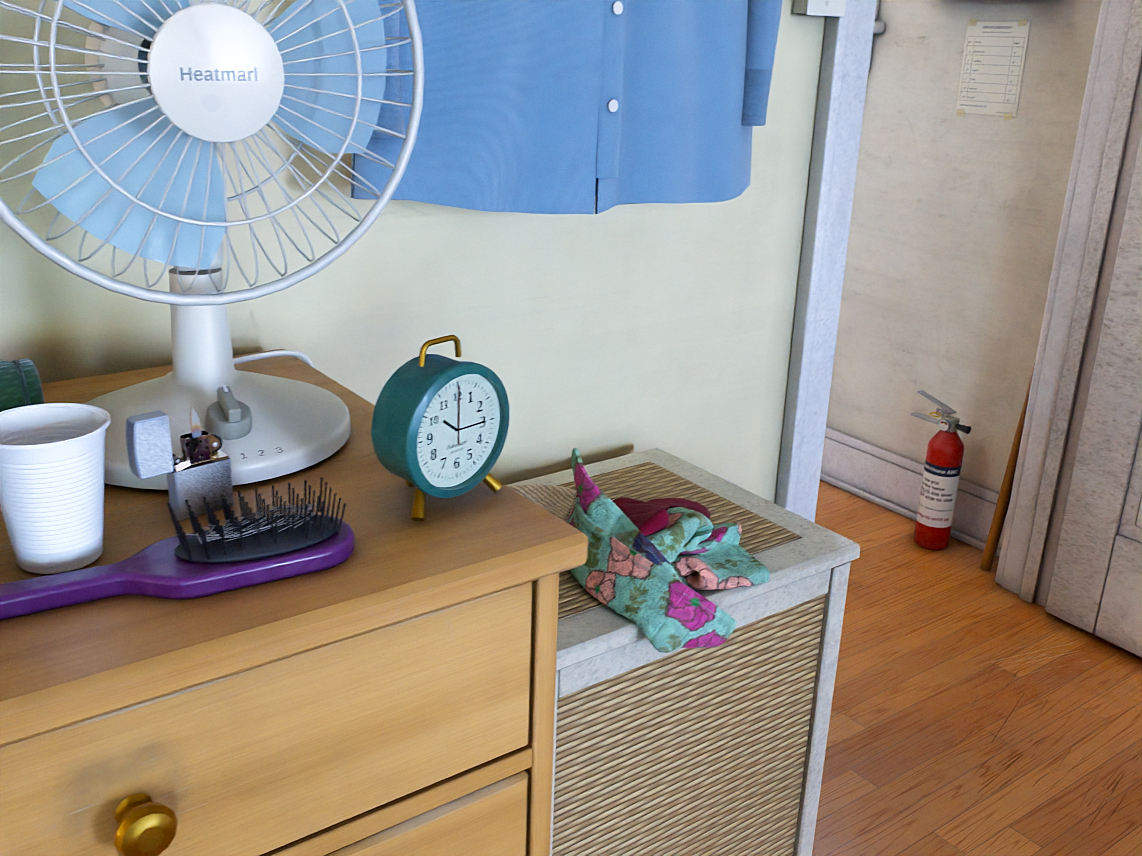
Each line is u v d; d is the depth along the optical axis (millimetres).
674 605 986
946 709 1966
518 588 700
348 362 1163
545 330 1306
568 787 1021
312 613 603
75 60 927
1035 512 2298
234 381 815
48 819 556
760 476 1622
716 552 1112
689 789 1134
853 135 1495
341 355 1156
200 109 658
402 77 972
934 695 2006
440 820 720
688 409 1490
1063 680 2067
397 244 1157
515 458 1337
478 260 1222
